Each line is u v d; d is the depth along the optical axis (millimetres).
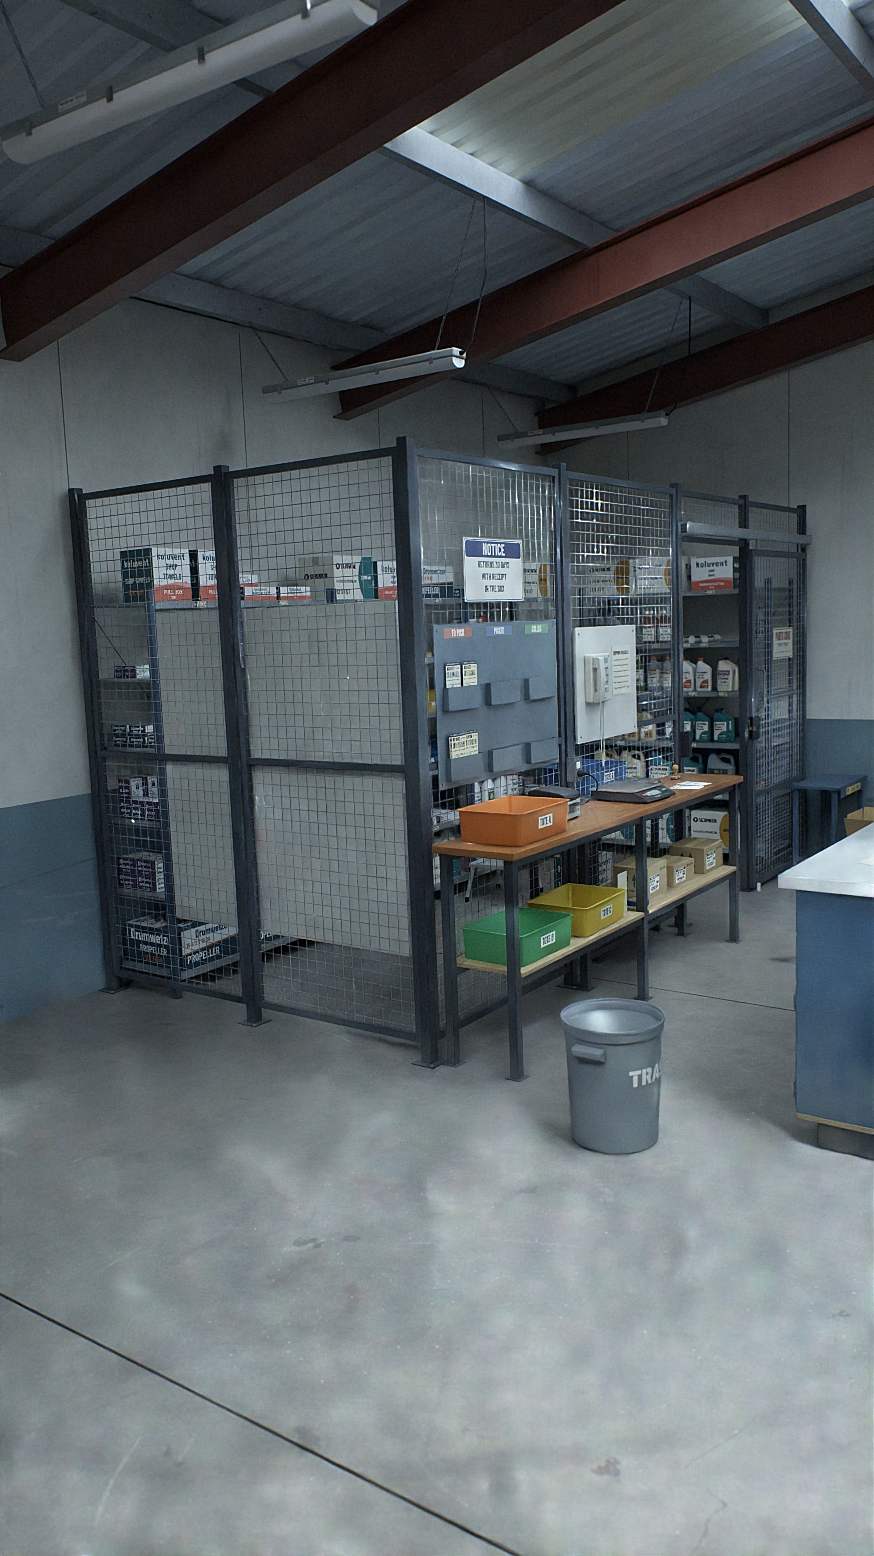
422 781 4617
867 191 5285
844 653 8090
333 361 7160
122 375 5888
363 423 7416
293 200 5298
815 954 3788
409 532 4480
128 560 5466
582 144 5284
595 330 7836
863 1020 3724
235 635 5105
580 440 8927
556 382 8760
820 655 8188
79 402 5689
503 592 5063
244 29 2669
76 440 5685
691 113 5234
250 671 5140
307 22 2578
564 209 5825
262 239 5622
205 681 5312
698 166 5725
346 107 4086
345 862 4959
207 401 6352
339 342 6775
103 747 5753
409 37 3903
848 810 8209
